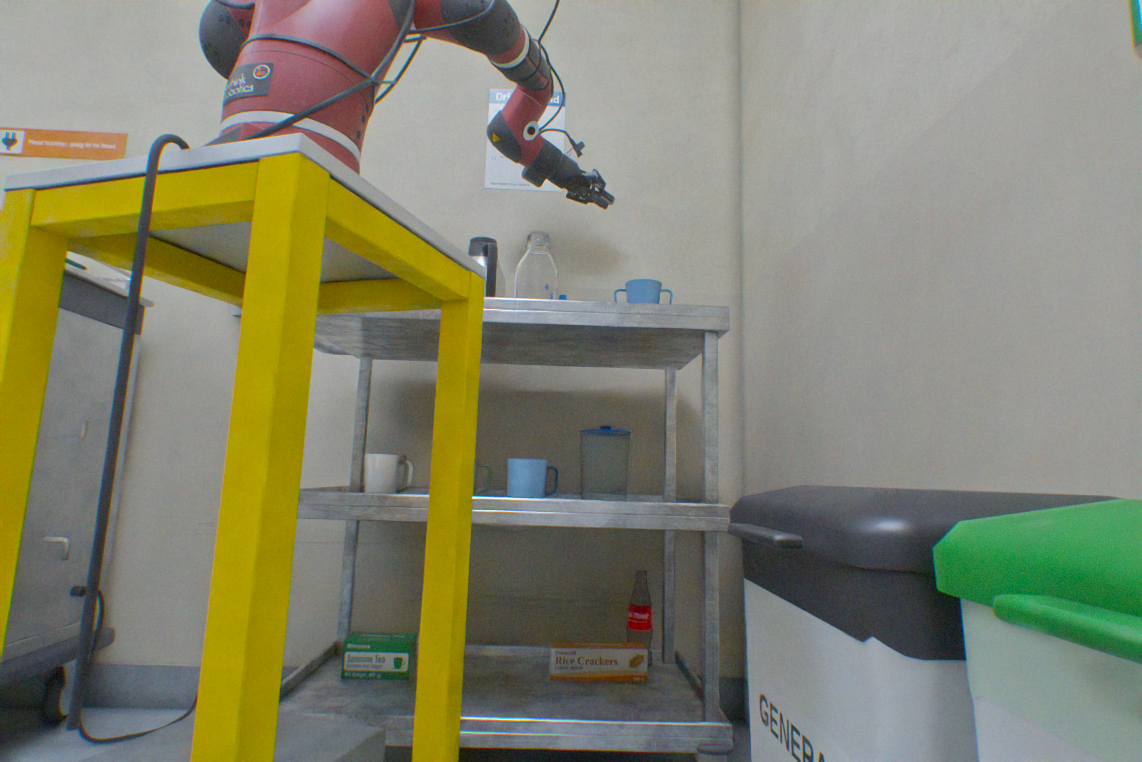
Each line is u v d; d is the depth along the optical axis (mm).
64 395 1352
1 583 532
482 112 1830
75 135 1771
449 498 715
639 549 1658
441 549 708
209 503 1634
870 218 1075
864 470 1062
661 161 1829
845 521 419
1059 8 689
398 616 1610
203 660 434
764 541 492
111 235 628
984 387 781
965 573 294
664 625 1523
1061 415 664
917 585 386
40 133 1768
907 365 949
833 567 450
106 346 1476
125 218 531
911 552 384
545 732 1082
